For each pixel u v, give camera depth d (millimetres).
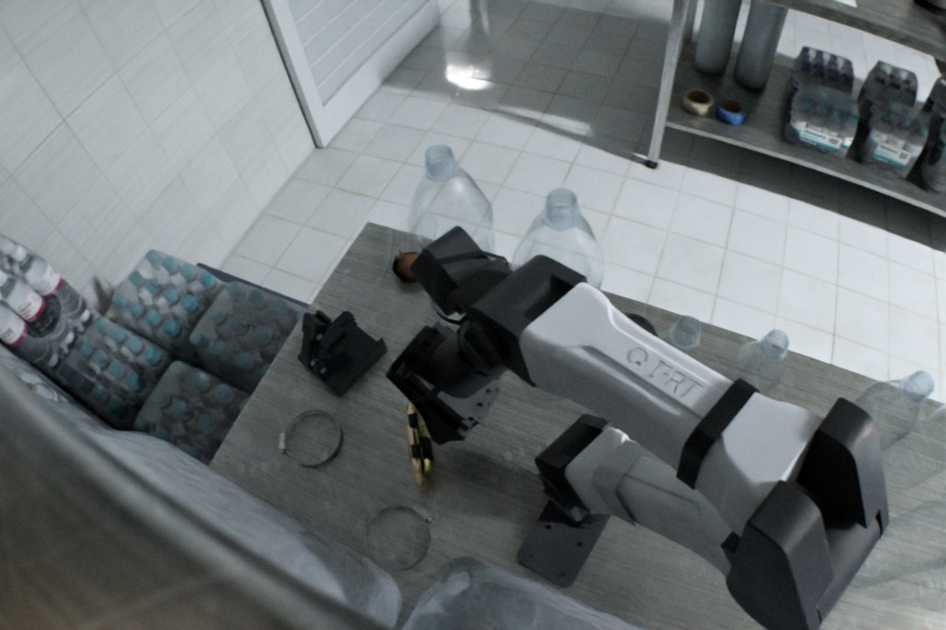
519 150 2100
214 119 1674
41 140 1127
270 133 1954
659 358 307
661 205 1888
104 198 1376
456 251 439
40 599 54
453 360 485
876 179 1599
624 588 553
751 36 1731
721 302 1653
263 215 2047
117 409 957
